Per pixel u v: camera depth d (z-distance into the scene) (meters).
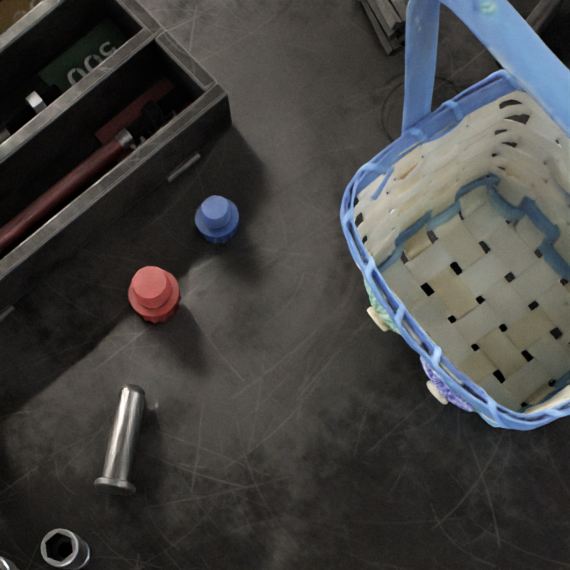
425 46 0.403
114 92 0.599
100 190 0.567
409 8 0.372
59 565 0.527
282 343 0.576
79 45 0.626
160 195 0.602
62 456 0.578
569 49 0.589
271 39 0.613
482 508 0.545
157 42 0.582
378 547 0.548
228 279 0.587
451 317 0.567
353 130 0.595
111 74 0.582
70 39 0.626
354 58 0.604
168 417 0.575
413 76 0.417
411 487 0.552
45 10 0.593
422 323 0.560
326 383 0.568
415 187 0.507
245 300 0.583
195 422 0.573
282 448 0.564
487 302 0.563
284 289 0.582
